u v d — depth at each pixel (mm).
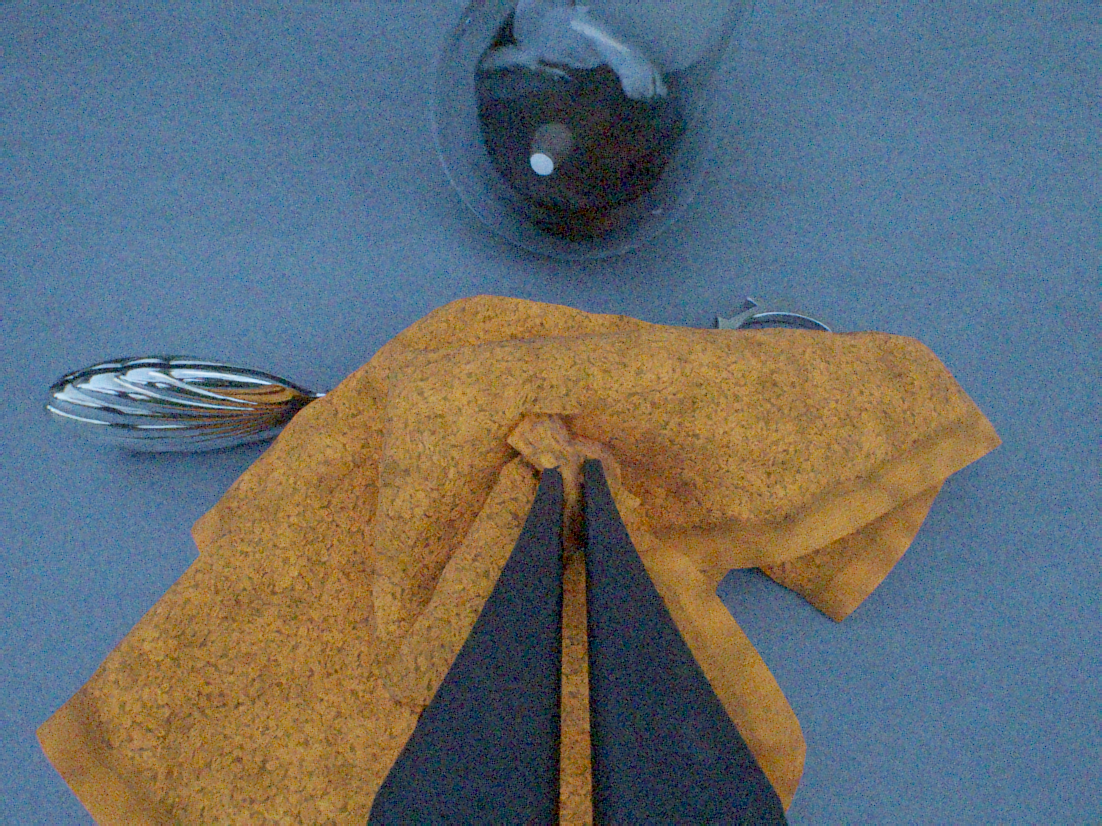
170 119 288
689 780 83
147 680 167
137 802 161
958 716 190
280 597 178
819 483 181
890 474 188
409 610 166
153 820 161
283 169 278
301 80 305
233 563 178
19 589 192
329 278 252
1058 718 192
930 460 192
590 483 154
